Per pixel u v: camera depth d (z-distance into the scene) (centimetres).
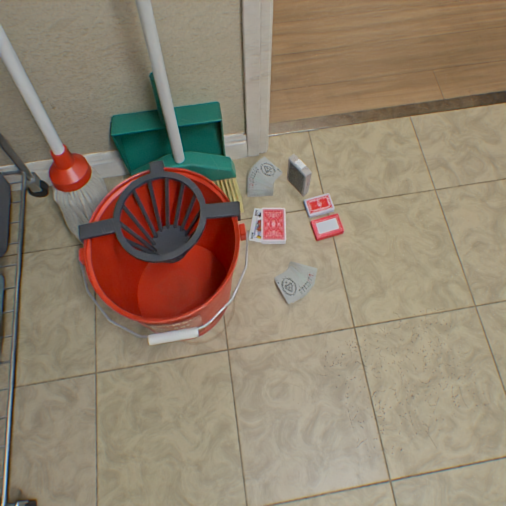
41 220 114.2
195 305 105.2
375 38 139.6
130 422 95.8
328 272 109.4
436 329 104.1
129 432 95.0
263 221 112.8
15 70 70.6
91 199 93.5
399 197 117.7
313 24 141.7
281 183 119.0
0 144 98.0
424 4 145.6
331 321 104.7
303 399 97.9
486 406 97.6
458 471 92.6
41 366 100.1
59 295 106.5
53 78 90.5
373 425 95.9
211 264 109.3
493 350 102.4
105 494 90.5
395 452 93.9
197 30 86.6
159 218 93.7
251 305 106.0
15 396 97.6
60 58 86.8
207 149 113.4
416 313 105.6
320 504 90.1
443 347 102.5
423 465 93.0
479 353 102.1
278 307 105.9
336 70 134.4
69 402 97.2
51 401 97.3
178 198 90.5
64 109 98.1
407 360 101.3
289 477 91.9
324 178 119.7
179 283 107.3
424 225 114.5
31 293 106.7
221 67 95.5
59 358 100.8
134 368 100.1
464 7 145.2
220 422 95.9
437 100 129.8
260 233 112.4
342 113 127.7
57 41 83.5
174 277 107.9
